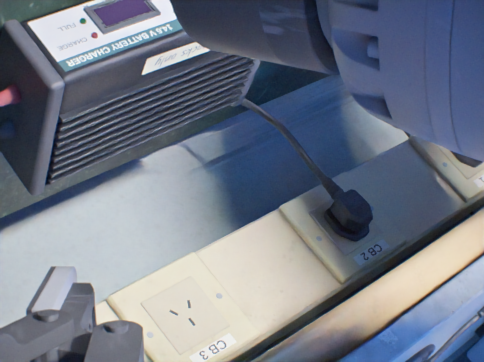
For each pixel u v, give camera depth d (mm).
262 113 820
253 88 923
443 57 208
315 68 262
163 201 875
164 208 870
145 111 656
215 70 677
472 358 799
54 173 632
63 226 822
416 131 240
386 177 846
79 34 590
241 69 699
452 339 580
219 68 680
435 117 225
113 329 209
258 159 946
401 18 211
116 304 667
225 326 683
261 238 757
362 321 504
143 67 611
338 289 751
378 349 474
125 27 605
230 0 249
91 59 579
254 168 937
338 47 231
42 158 610
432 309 502
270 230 765
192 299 689
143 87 623
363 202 772
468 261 563
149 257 831
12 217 810
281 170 947
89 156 650
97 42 590
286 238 765
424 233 820
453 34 204
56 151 612
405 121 237
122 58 590
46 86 559
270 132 976
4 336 196
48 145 602
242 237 752
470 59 204
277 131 980
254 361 474
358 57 228
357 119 1031
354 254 767
